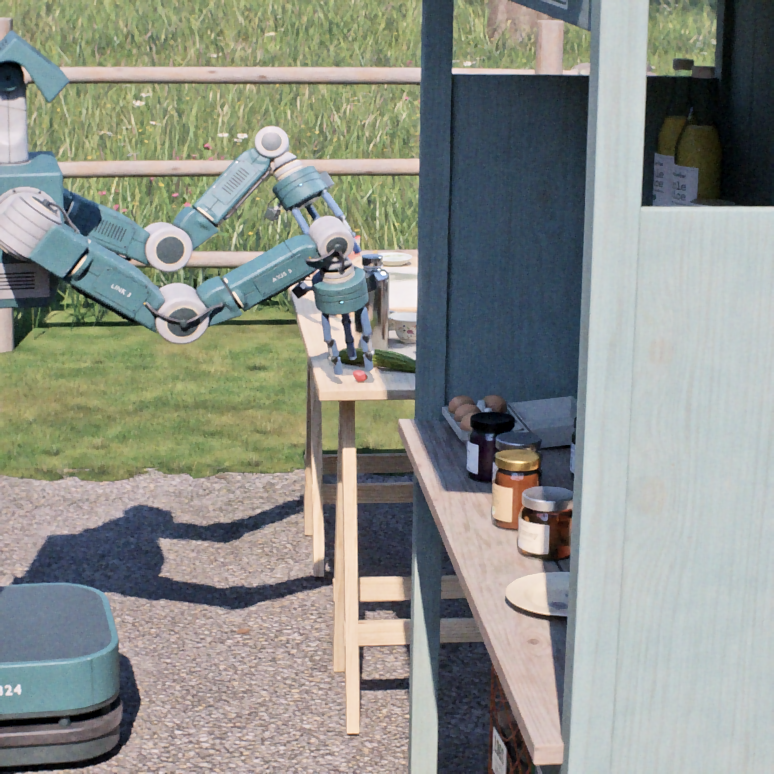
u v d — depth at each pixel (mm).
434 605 3306
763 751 2031
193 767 3802
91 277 3468
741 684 2005
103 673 3730
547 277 3185
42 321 7501
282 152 3989
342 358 3921
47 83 3496
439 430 3158
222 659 4337
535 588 2439
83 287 3472
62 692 3689
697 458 1930
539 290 3189
